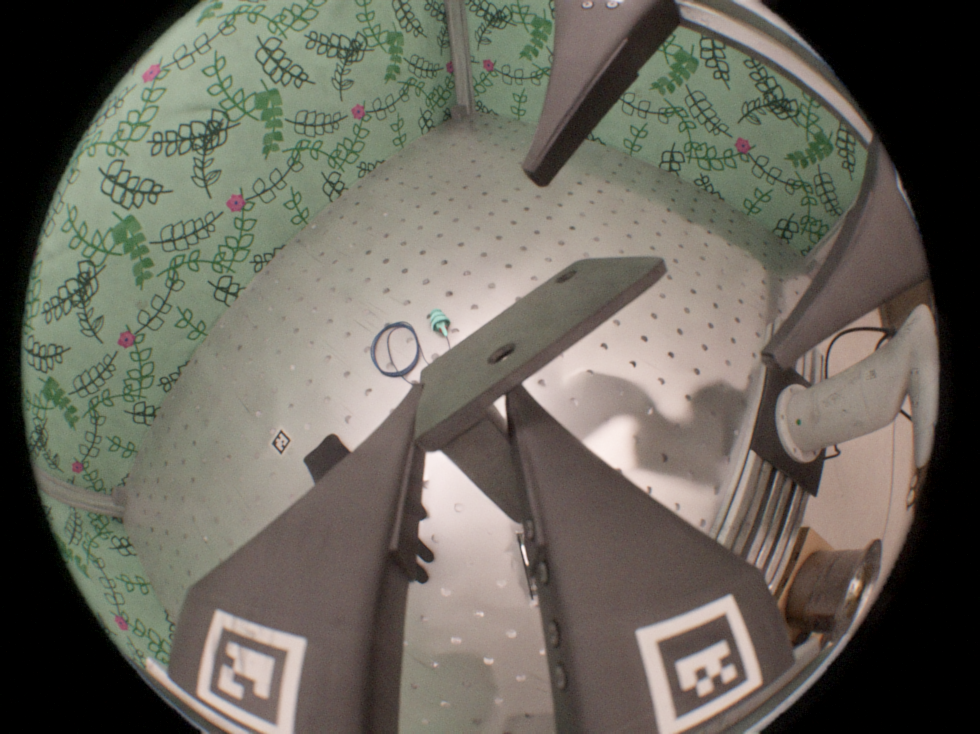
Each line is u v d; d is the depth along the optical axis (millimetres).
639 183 586
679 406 392
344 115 505
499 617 308
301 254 569
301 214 578
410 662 285
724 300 454
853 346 1254
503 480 84
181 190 320
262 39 245
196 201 357
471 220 558
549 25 430
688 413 386
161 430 436
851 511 855
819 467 282
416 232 556
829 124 199
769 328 413
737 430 371
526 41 496
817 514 930
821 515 919
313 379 452
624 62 58
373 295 504
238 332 506
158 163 251
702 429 375
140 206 262
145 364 393
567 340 64
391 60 484
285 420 428
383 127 607
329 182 589
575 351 437
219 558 342
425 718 245
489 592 322
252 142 384
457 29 503
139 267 313
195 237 393
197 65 186
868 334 1266
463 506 367
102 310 267
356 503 52
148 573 311
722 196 555
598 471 58
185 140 271
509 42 516
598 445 383
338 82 436
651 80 434
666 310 453
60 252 128
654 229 525
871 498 820
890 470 816
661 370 415
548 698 252
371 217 590
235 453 411
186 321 453
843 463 991
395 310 488
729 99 354
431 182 621
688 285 470
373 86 505
